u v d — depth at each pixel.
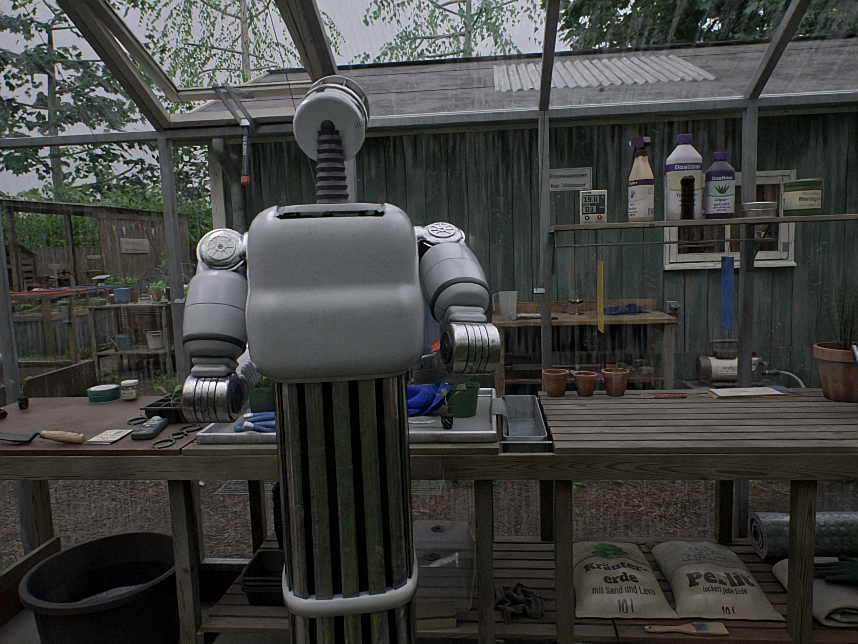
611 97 3.943
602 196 1.972
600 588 1.788
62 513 3.273
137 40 1.894
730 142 3.957
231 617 1.804
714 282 4.066
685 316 4.109
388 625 1.135
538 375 3.765
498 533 2.878
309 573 1.100
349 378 1.045
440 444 1.638
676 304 4.020
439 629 1.713
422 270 1.226
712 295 4.077
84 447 1.721
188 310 1.173
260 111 2.134
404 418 1.112
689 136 1.938
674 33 9.054
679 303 4.102
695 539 2.168
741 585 1.768
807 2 1.677
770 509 3.028
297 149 4.212
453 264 1.177
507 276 4.183
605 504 3.149
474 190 4.137
